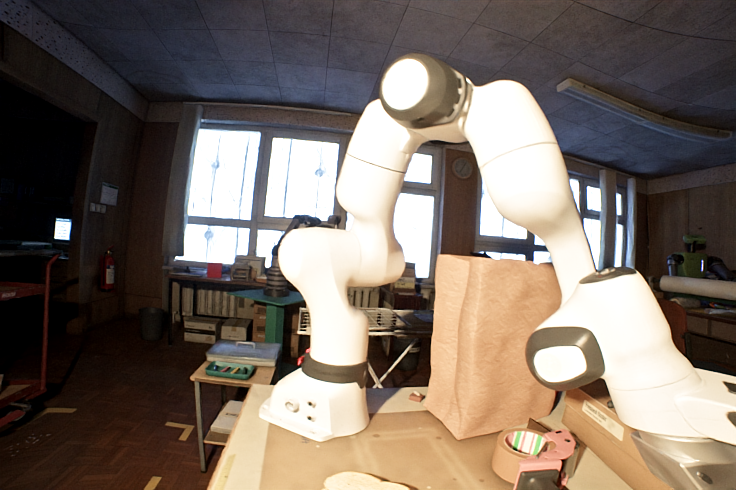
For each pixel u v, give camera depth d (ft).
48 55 6.322
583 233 1.260
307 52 8.335
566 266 1.344
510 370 1.819
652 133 9.767
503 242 13.960
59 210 10.647
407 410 2.132
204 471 3.834
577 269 1.303
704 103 7.570
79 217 8.217
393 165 1.622
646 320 0.818
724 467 0.736
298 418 1.815
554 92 8.774
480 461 1.479
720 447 0.739
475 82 9.168
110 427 4.372
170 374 7.027
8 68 5.604
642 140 10.552
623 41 5.744
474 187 13.432
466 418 1.710
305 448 1.575
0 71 5.564
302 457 1.486
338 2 6.156
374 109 1.578
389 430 1.841
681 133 8.913
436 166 13.522
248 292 7.879
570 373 0.989
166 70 8.988
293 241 1.720
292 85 10.432
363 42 7.737
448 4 5.864
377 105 1.575
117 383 5.905
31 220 10.432
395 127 1.556
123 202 10.664
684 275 8.994
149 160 11.365
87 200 8.389
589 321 0.971
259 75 9.716
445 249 13.161
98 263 9.275
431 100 1.186
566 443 1.294
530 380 1.854
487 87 1.199
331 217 7.325
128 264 11.161
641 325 0.821
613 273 0.934
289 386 1.873
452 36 7.036
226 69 9.239
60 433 4.058
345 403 1.782
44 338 4.354
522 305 1.833
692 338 6.716
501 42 6.897
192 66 8.894
